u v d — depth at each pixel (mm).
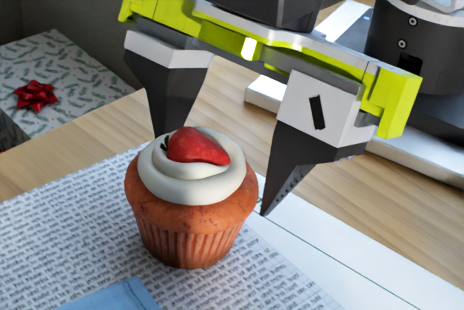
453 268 423
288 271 409
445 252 434
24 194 436
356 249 429
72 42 1285
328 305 391
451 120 502
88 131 494
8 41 1483
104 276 391
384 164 499
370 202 465
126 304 370
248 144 501
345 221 448
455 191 483
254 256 415
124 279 391
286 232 434
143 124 507
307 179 477
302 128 351
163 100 408
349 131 345
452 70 514
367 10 630
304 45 355
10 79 1171
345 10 659
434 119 503
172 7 403
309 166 381
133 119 511
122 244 412
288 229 437
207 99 540
